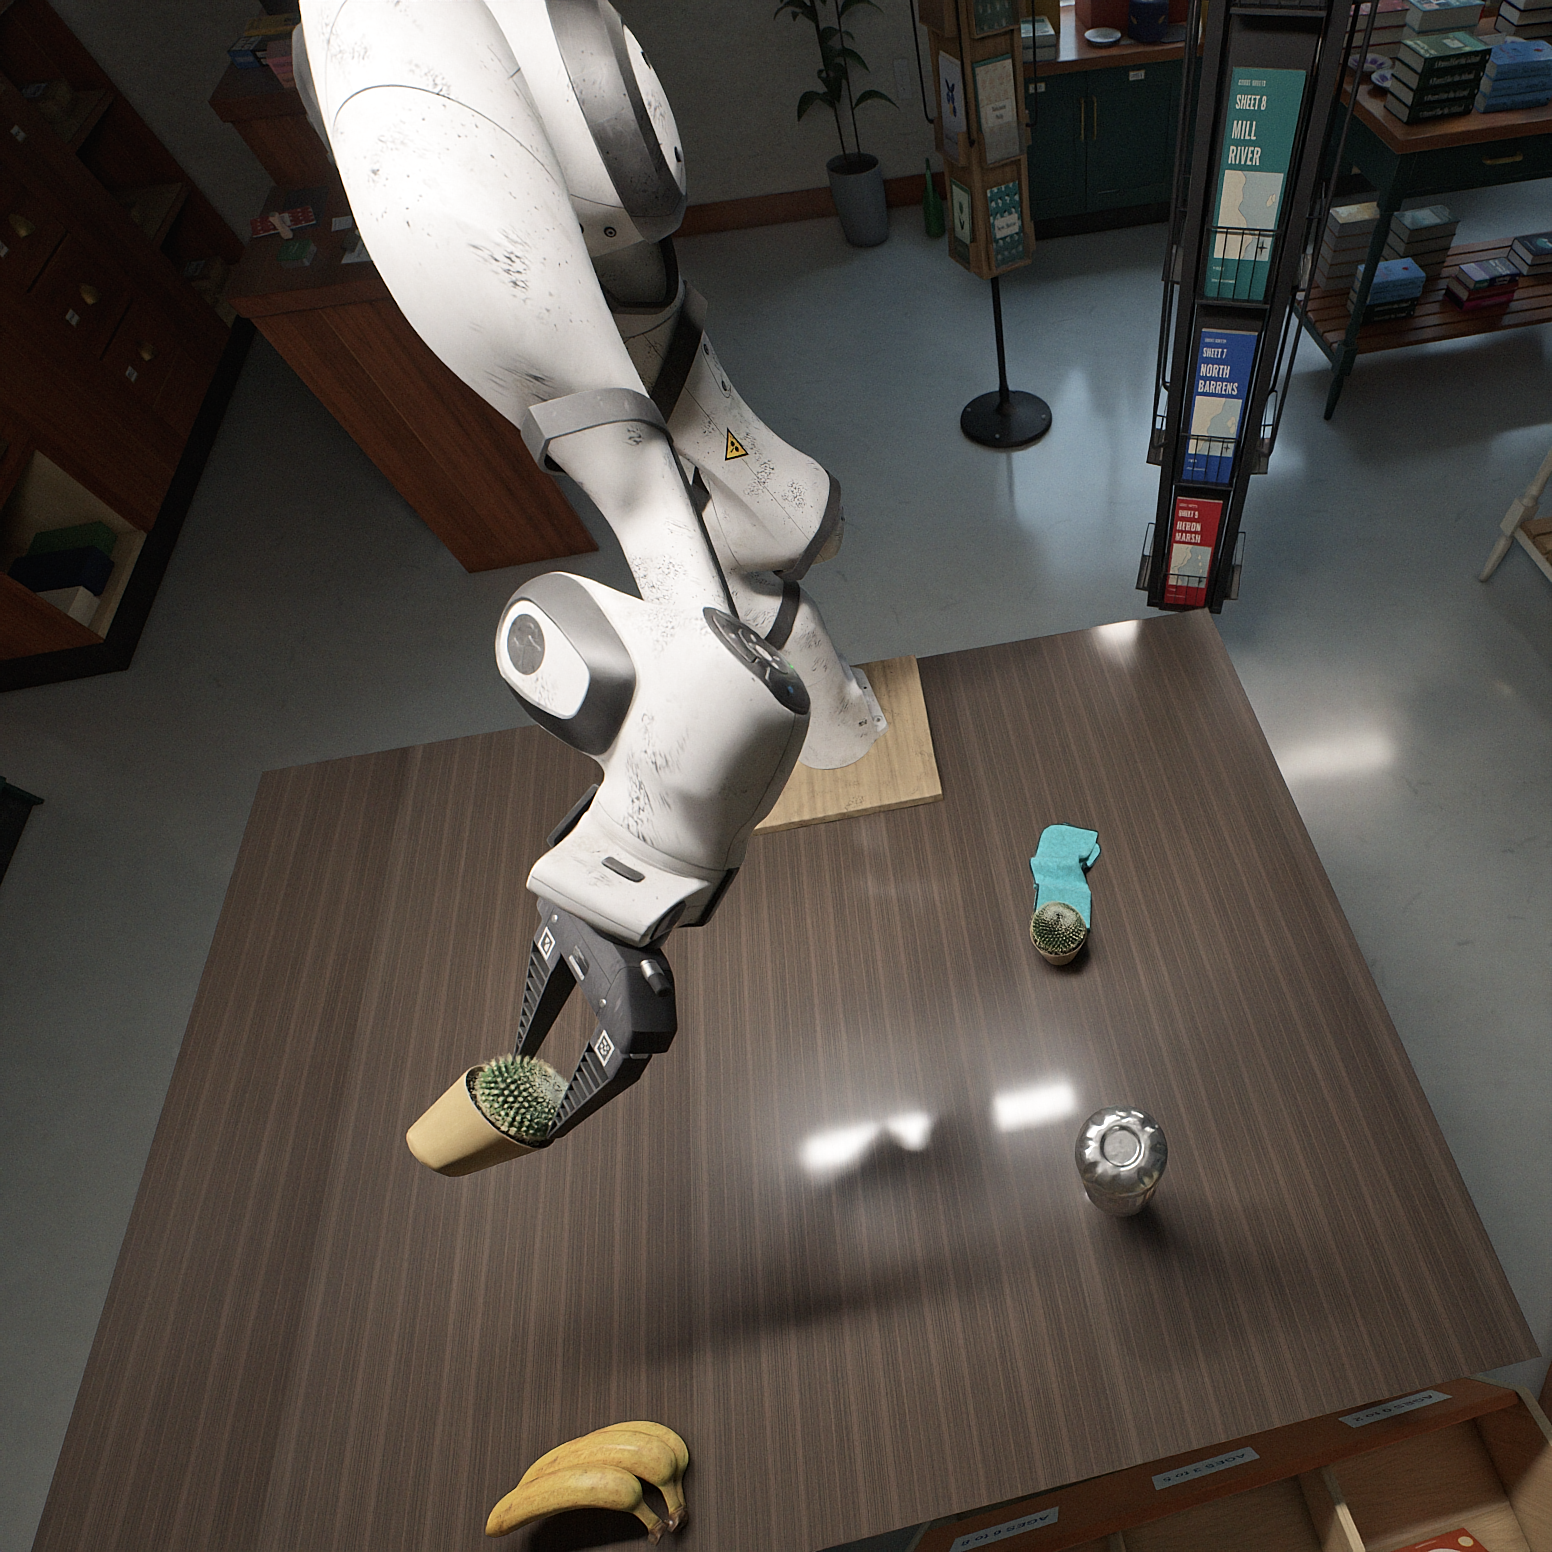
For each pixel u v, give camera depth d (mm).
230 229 3116
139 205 2889
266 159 2010
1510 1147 1645
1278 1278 774
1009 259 2320
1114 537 2536
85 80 2712
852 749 1037
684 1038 898
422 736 2202
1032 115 3029
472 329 364
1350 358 2606
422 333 372
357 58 318
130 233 2656
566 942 455
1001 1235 797
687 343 580
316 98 386
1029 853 1004
